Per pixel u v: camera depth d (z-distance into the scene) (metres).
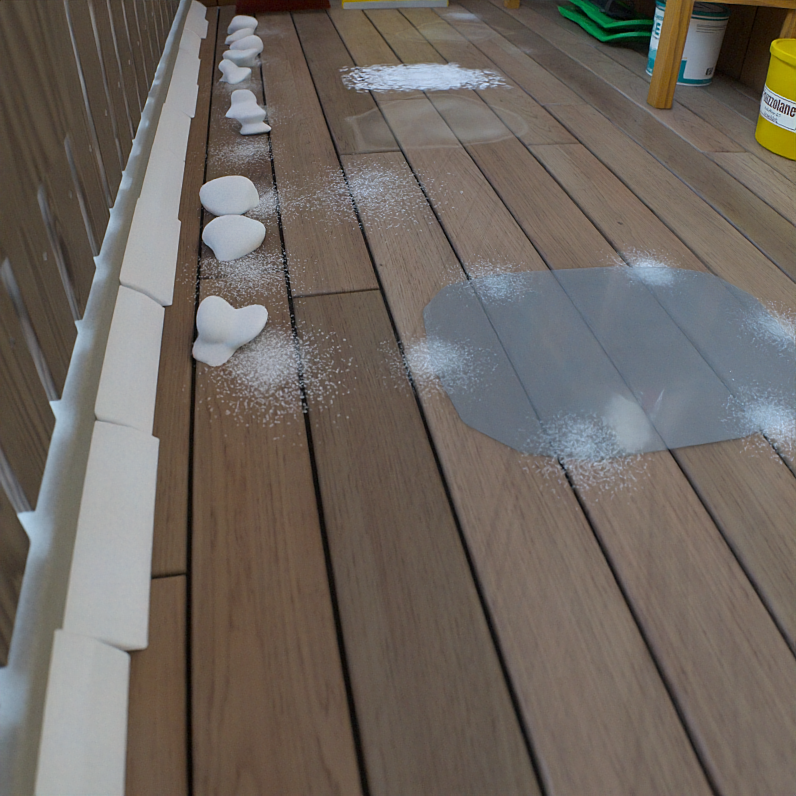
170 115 1.370
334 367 0.810
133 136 1.109
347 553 0.618
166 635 0.552
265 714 0.506
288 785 0.467
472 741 0.493
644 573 0.603
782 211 1.158
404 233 1.050
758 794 0.457
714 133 1.440
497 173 1.227
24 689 0.435
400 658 0.543
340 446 0.716
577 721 0.503
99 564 0.570
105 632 0.528
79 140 0.758
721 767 0.473
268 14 2.224
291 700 0.515
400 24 2.102
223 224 0.993
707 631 0.559
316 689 0.522
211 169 1.231
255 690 0.520
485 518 0.649
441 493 0.671
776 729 0.493
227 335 0.820
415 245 1.023
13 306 0.550
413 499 0.665
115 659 0.522
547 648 0.549
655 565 0.609
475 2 2.405
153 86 1.385
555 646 0.551
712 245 1.050
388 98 1.532
